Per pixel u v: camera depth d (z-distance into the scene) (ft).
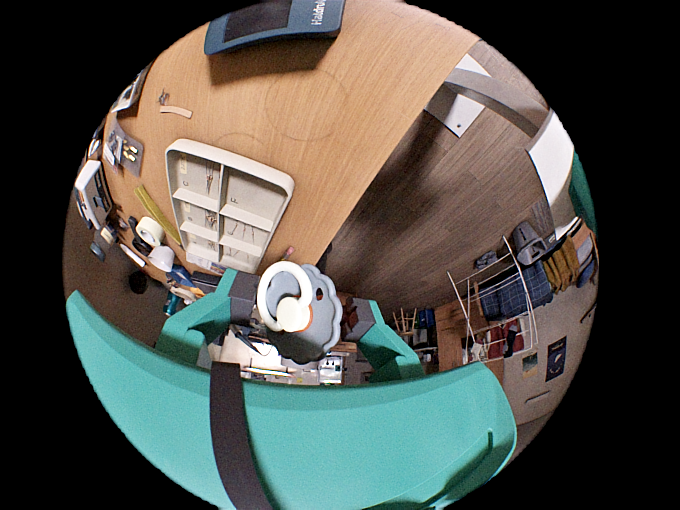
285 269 0.240
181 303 2.572
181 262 0.970
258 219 0.567
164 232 0.679
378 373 0.221
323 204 0.539
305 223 0.619
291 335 0.245
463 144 2.084
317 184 0.475
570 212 0.331
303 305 0.219
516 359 4.735
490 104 0.745
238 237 0.687
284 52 0.170
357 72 0.215
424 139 2.220
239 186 0.466
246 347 6.626
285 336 0.249
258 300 0.258
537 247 3.093
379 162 0.400
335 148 0.378
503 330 3.852
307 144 0.371
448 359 7.378
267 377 6.357
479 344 3.748
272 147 0.376
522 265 4.901
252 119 0.306
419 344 10.409
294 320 0.217
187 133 0.298
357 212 3.820
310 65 0.204
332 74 0.223
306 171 0.439
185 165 0.375
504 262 4.890
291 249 0.739
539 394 2.058
